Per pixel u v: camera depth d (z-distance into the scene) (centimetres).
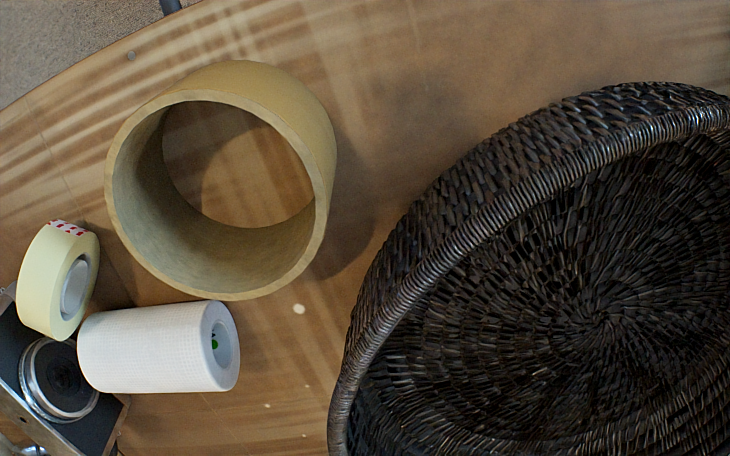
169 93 13.5
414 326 23.3
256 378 25.9
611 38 16.6
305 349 24.7
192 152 19.5
